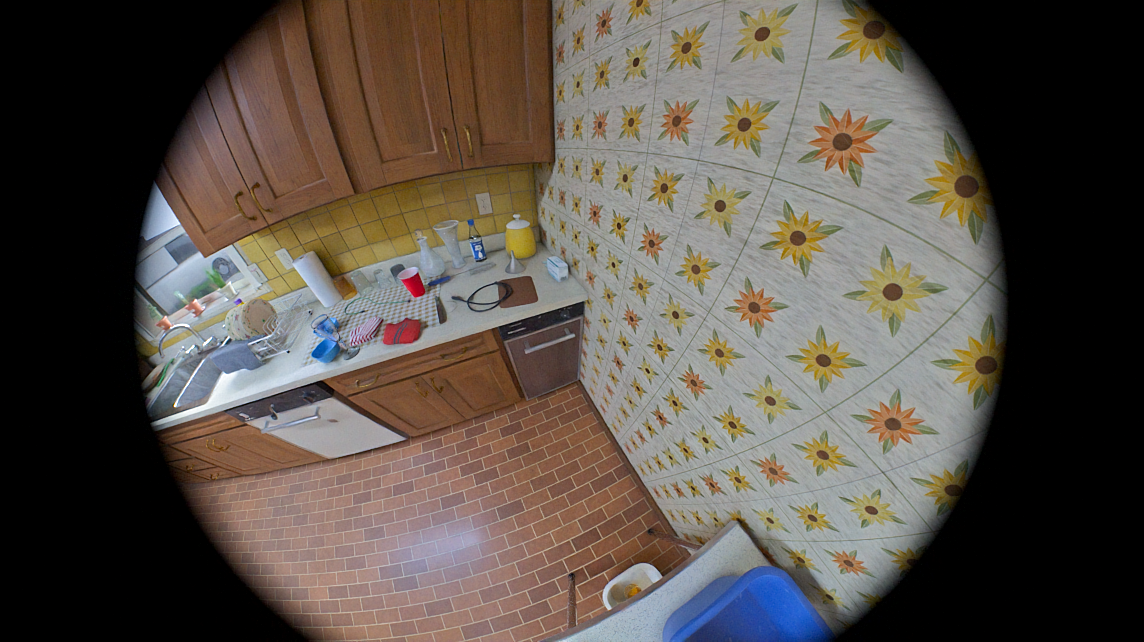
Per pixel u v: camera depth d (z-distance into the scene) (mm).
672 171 361
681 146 322
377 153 492
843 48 74
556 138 708
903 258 112
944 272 77
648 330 598
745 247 291
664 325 530
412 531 754
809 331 231
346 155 455
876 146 101
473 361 902
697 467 534
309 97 290
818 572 175
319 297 770
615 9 261
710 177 300
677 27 204
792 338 257
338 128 395
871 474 144
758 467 340
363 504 797
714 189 303
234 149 232
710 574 293
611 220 594
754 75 169
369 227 829
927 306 96
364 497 829
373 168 512
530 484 1022
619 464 1107
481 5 326
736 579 235
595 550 766
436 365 819
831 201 166
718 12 146
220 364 397
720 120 243
